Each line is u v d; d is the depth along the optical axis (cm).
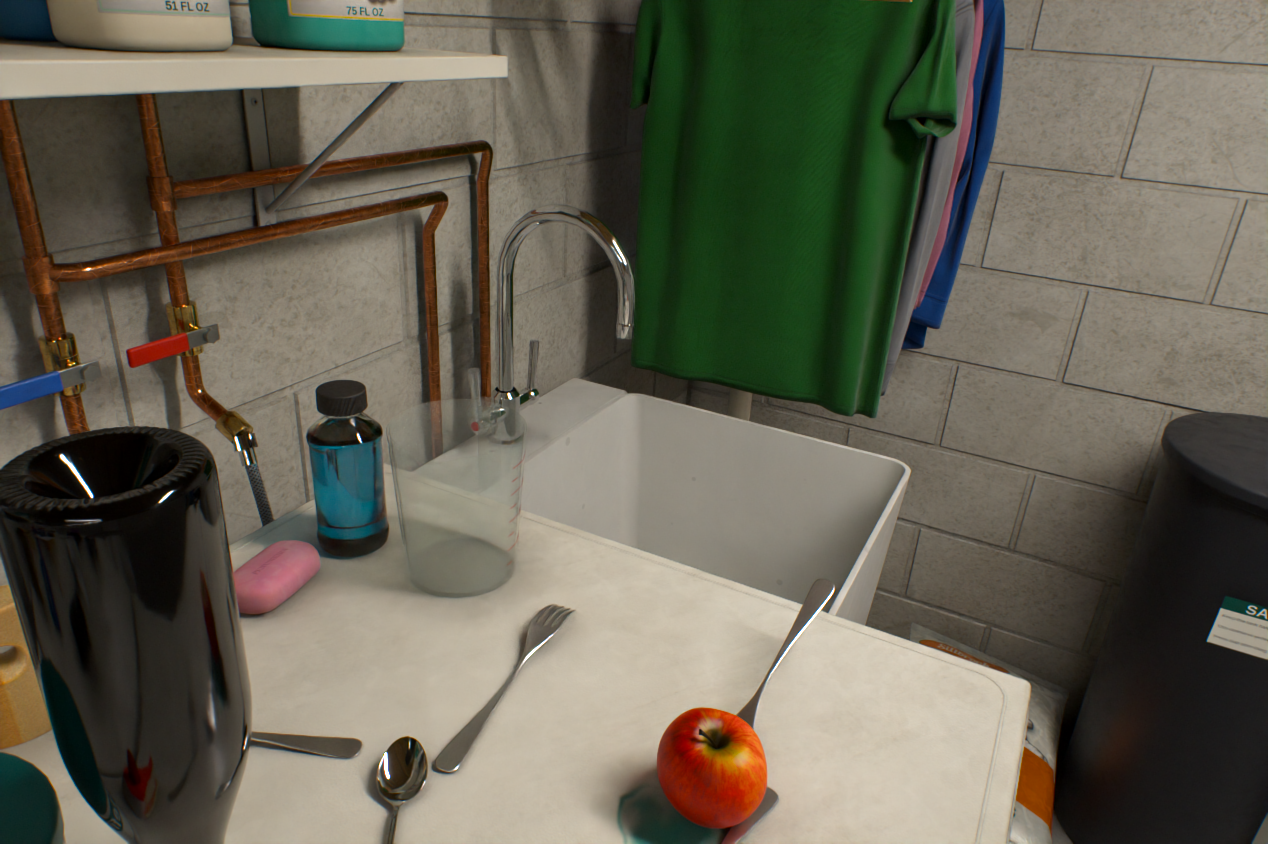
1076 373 176.1
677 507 152.2
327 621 73.5
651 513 155.1
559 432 133.6
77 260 78.0
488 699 66.3
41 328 76.4
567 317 157.4
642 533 157.4
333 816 56.0
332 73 63.8
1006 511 193.0
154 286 84.8
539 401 143.9
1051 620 197.0
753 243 136.8
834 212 130.7
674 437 148.2
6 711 58.4
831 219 131.3
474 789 58.5
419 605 76.2
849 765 62.3
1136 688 155.9
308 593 76.8
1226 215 155.3
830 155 127.5
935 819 58.5
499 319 121.3
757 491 143.9
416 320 120.6
